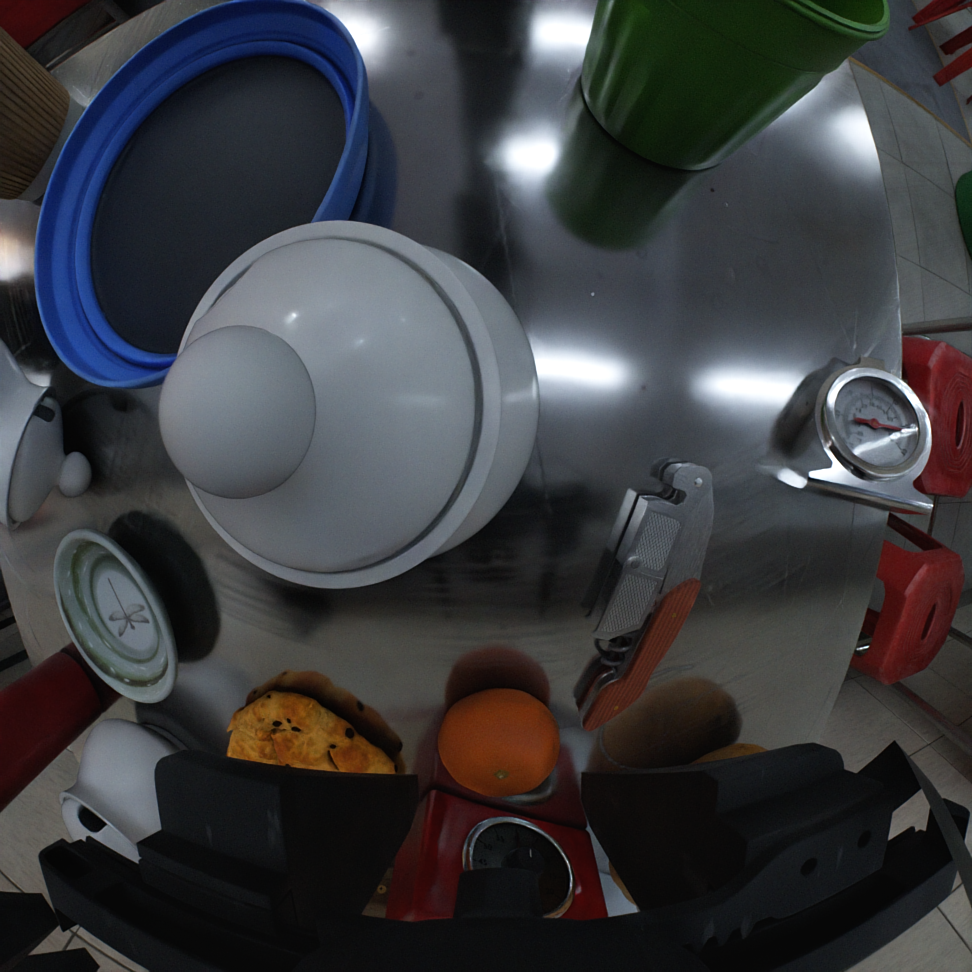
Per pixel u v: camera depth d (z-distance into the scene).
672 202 0.142
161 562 0.162
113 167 0.124
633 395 0.154
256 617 0.167
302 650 0.170
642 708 0.178
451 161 0.138
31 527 0.158
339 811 0.065
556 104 0.134
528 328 0.150
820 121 0.132
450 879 0.132
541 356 0.152
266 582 0.164
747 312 0.149
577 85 0.132
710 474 0.148
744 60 0.068
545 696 0.175
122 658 0.160
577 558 0.165
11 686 0.120
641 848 0.067
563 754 0.182
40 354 0.142
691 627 0.171
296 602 0.166
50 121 0.093
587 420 0.156
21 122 0.075
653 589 0.153
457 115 0.134
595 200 0.142
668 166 0.138
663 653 0.157
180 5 0.108
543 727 0.149
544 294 0.148
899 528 0.758
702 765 0.065
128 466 0.154
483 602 0.167
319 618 0.167
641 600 0.154
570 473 0.159
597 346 0.151
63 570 0.142
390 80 0.130
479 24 0.125
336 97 0.128
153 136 0.124
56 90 0.087
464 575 0.165
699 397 0.155
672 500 0.158
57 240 0.114
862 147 0.133
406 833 0.092
